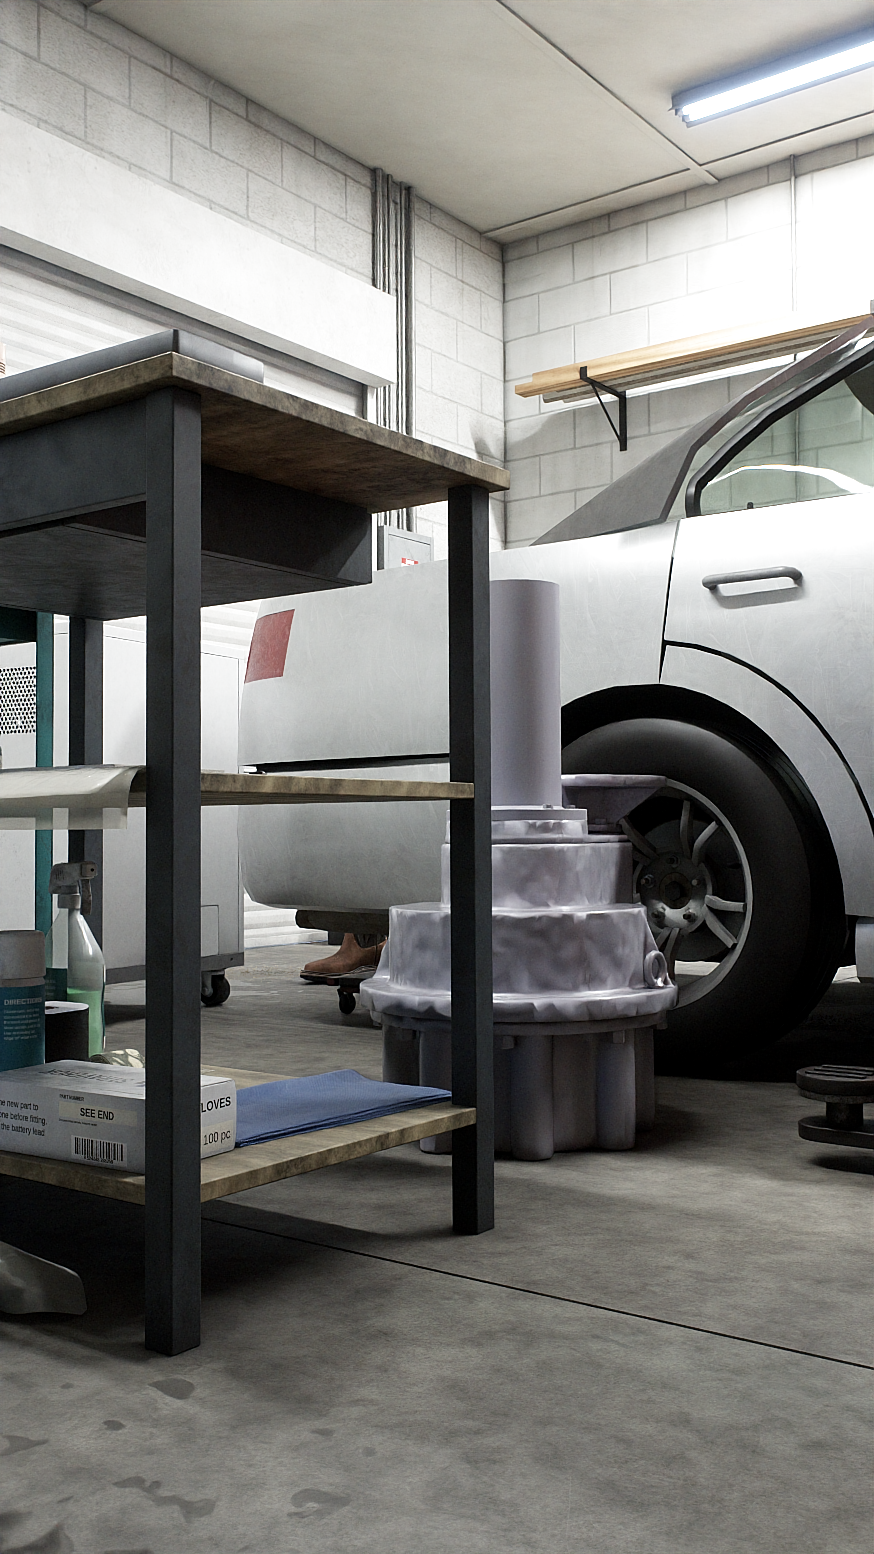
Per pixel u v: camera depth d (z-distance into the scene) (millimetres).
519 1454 1020
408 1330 1275
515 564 2869
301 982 4238
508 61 5474
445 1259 1486
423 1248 1526
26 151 4614
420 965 2007
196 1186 1242
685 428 6555
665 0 5078
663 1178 1826
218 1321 1302
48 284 4892
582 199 6675
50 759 2051
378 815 2984
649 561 2663
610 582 2702
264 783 1326
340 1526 916
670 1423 1072
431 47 5373
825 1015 3412
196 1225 1241
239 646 5550
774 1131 2106
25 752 3308
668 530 2665
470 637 1603
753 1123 2164
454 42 5340
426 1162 1922
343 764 3105
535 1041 1928
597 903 2127
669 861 2701
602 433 6818
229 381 1279
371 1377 1166
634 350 6317
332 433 1403
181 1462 1011
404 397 6442
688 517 2649
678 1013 2567
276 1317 1312
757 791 2479
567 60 5448
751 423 2666
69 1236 1580
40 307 4862
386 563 6200
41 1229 1609
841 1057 2784
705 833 2588
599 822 2446
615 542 2731
